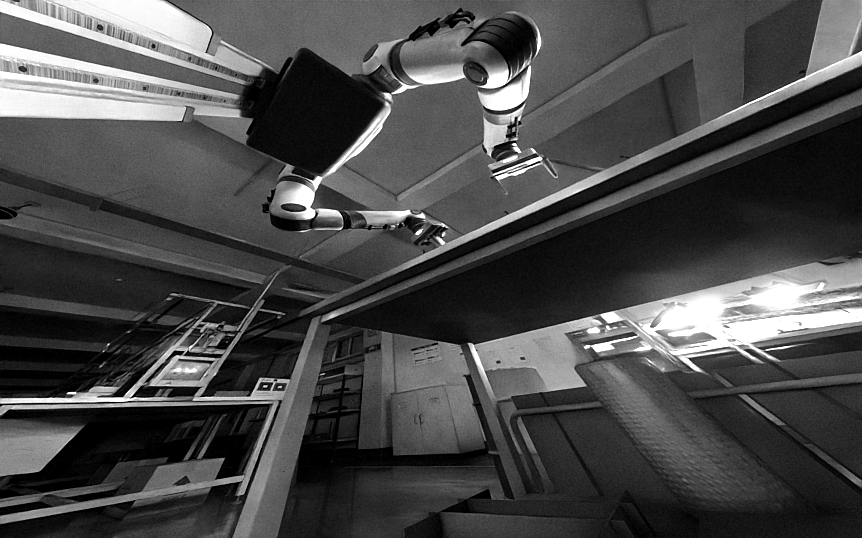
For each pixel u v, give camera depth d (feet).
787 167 1.176
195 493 5.171
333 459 11.188
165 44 0.817
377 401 11.679
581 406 2.398
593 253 1.688
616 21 5.751
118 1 0.590
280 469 1.211
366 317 2.316
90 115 0.747
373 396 12.045
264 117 1.586
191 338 7.963
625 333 7.106
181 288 13.856
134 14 0.637
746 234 1.645
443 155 8.277
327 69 1.405
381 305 2.117
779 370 1.954
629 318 8.768
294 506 4.284
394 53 1.479
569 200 1.241
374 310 2.194
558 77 6.620
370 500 4.196
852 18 1.729
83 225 9.514
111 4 0.584
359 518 3.392
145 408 6.077
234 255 11.796
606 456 2.133
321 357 1.836
